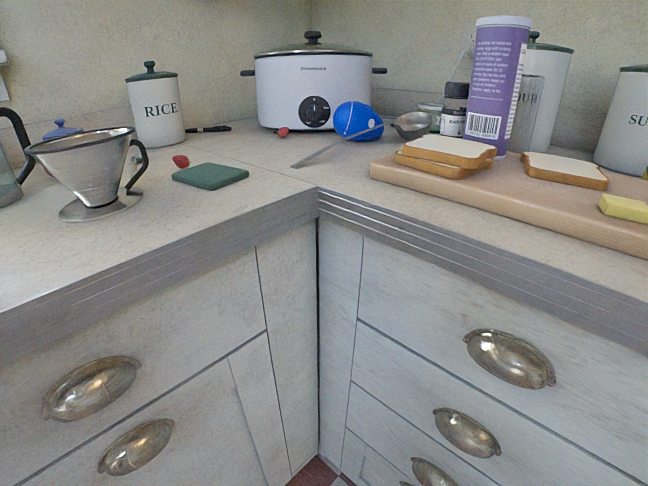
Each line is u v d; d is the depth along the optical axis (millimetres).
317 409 675
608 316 192
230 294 365
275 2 896
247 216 317
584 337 228
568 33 548
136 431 318
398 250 354
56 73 575
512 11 607
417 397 417
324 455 848
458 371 346
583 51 541
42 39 534
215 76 855
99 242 265
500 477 348
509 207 288
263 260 389
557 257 227
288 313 464
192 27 753
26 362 215
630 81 406
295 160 488
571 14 531
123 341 278
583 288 200
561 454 273
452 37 728
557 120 615
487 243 250
